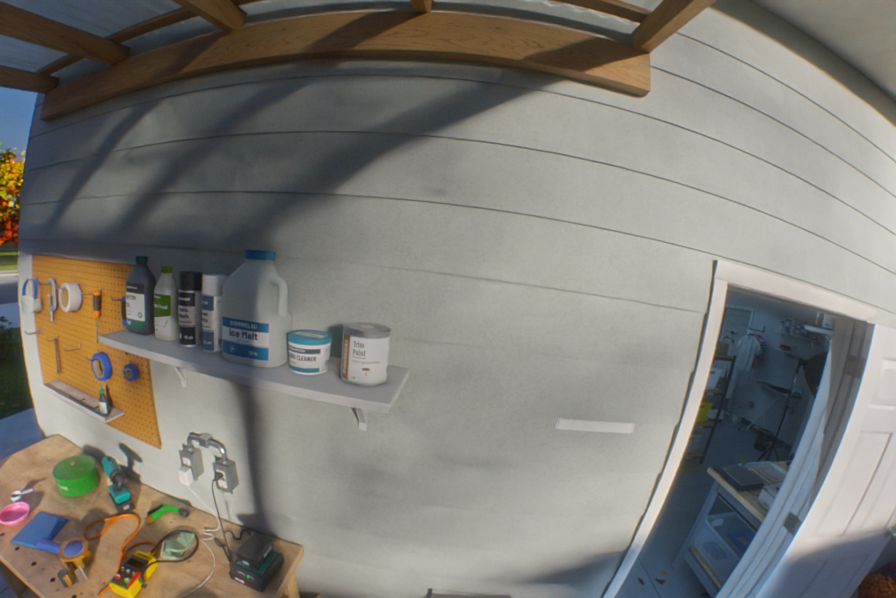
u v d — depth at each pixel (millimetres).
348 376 688
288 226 819
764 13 644
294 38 696
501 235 809
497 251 813
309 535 970
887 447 744
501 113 761
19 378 2241
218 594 666
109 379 891
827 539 844
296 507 950
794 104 695
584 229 801
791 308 3858
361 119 771
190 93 763
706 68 704
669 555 1917
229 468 893
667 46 703
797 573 891
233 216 818
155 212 821
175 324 736
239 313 666
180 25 717
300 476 928
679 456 876
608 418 867
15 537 443
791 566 905
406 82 756
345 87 760
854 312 782
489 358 856
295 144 787
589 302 827
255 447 922
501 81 744
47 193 814
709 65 702
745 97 708
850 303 775
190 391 903
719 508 2422
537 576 967
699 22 677
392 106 765
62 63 638
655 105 735
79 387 909
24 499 581
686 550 1721
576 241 805
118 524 735
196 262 842
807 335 3489
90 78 700
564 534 935
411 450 898
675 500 2623
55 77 705
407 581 989
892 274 756
